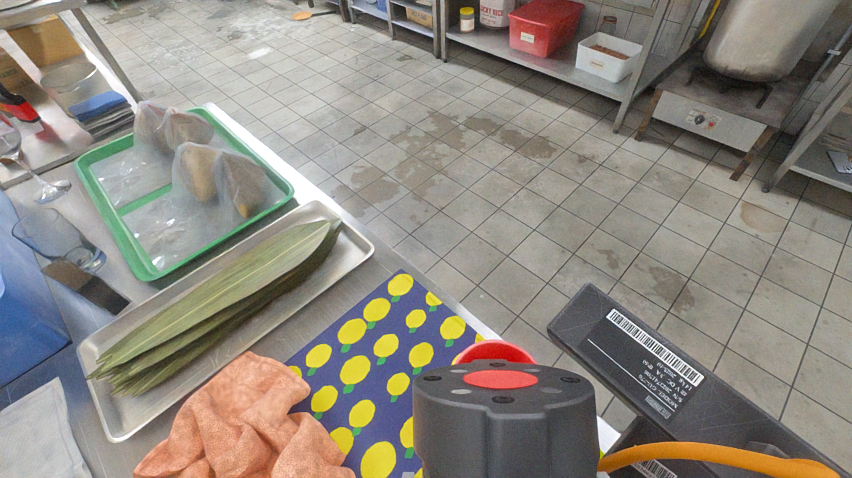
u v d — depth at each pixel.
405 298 0.606
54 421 0.502
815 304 1.441
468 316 0.581
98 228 0.736
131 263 0.649
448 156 2.106
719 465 0.133
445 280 1.581
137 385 0.516
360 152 2.163
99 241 0.714
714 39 1.756
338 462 0.456
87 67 2.194
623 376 0.153
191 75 2.856
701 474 0.137
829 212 1.730
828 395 1.233
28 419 0.506
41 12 1.605
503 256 1.648
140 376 0.526
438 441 0.113
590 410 0.115
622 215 1.771
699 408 0.141
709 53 1.788
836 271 1.530
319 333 0.574
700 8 2.067
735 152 2.025
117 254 0.692
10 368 0.532
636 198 1.838
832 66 1.834
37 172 1.884
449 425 0.111
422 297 0.606
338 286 0.627
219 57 3.035
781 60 1.614
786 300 1.457
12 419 0.507
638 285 1.527
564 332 0.167
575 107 2.364
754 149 1.750
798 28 1.516
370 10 3.125
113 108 2.016
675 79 1.931
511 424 0.099
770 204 1.777
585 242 1.678
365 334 0.569
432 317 0.582
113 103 2.009
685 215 1.755
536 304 1.491
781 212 1.742
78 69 2.194
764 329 1.386
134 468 0.468
